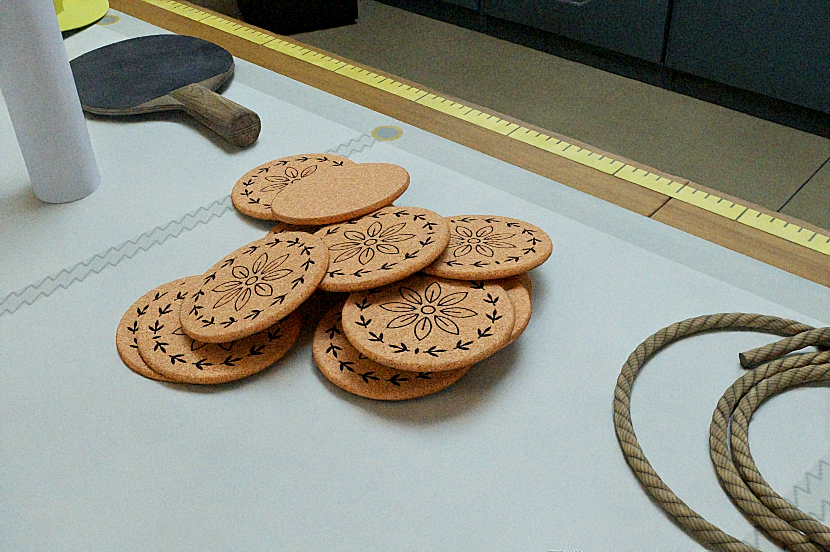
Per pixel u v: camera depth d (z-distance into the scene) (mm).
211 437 510
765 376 527
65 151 682
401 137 769
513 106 2521
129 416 524
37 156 679
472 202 689
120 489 483
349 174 678
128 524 465
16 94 650
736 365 543
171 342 557
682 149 2315
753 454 489
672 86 2557
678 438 500
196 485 483
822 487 471
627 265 622
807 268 615
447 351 505
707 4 2352
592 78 2643
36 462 499
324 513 467
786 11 2229
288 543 453
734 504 464
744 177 2204
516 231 608
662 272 615
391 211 612
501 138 764
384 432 509
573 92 2577
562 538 451
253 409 526
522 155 742
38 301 609
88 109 806
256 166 739
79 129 686
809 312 579
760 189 2161
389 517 464
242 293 559
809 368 526
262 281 562
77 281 625
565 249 639
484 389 533
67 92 666
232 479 486
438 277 564
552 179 712
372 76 862
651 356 551
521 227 614
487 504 468
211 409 527
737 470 481
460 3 2883
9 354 569
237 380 545
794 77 2294
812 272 612
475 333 518
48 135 670
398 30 2952
